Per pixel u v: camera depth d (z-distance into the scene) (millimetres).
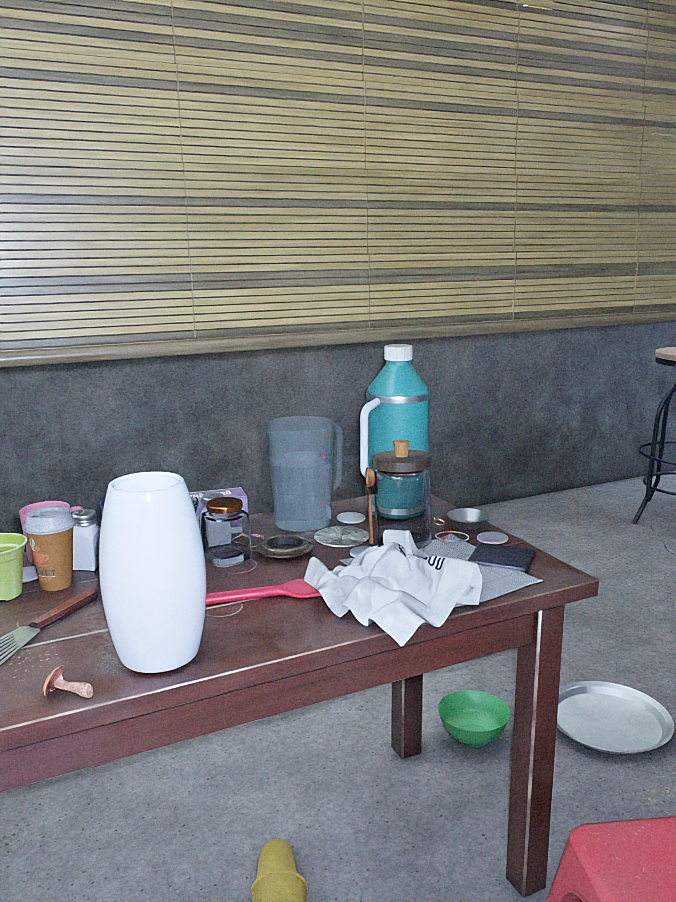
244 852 1506
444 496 3401
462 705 1908
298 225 1555
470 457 3416
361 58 1553
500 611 1162
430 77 1627
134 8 1355
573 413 3623
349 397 3084
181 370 2763
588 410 3660
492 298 1790
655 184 1939
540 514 3381
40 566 1204
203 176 1453
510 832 1402
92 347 1410
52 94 1321
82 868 1471
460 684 2076
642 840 1166
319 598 1185
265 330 1565
